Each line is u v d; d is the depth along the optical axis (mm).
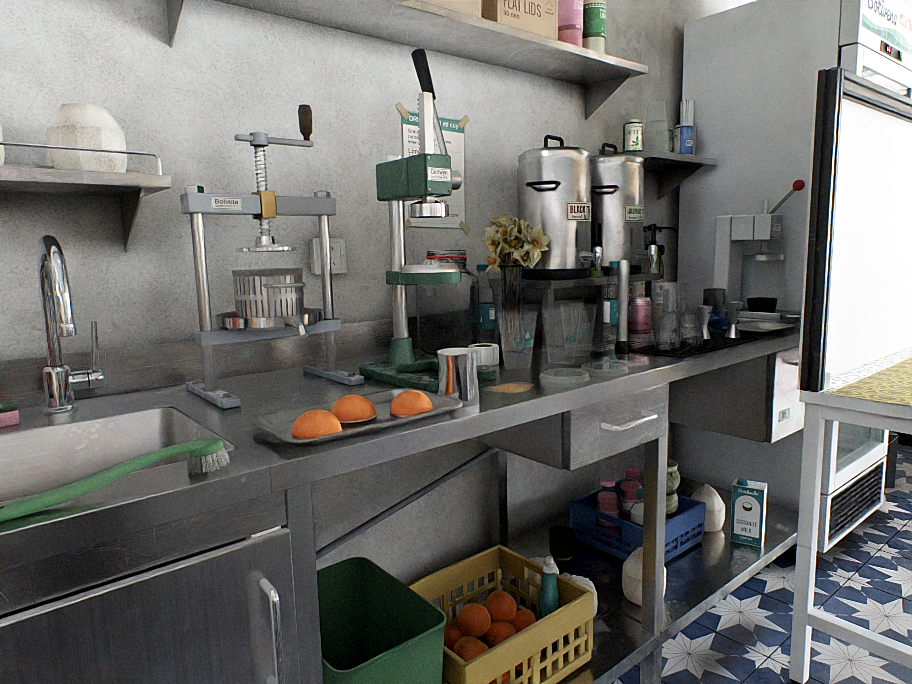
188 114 1280
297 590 859
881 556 2202
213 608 770
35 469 991
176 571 737
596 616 1521
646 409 1343
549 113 1962
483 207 1822
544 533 2032
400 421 922
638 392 1317
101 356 1197
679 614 1570
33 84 1109
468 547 1917
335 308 1541
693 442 2475
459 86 1722
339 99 1494
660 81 2326
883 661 1656
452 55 1694
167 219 1273
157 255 1268
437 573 1474
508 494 2010
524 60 1756
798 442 2161
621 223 1839
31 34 1101
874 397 1376
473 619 1388
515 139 1878
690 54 2306
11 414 1007
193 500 730
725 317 1901
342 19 1411
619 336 1522
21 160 1109
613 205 1831
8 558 618
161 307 1282
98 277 1204
